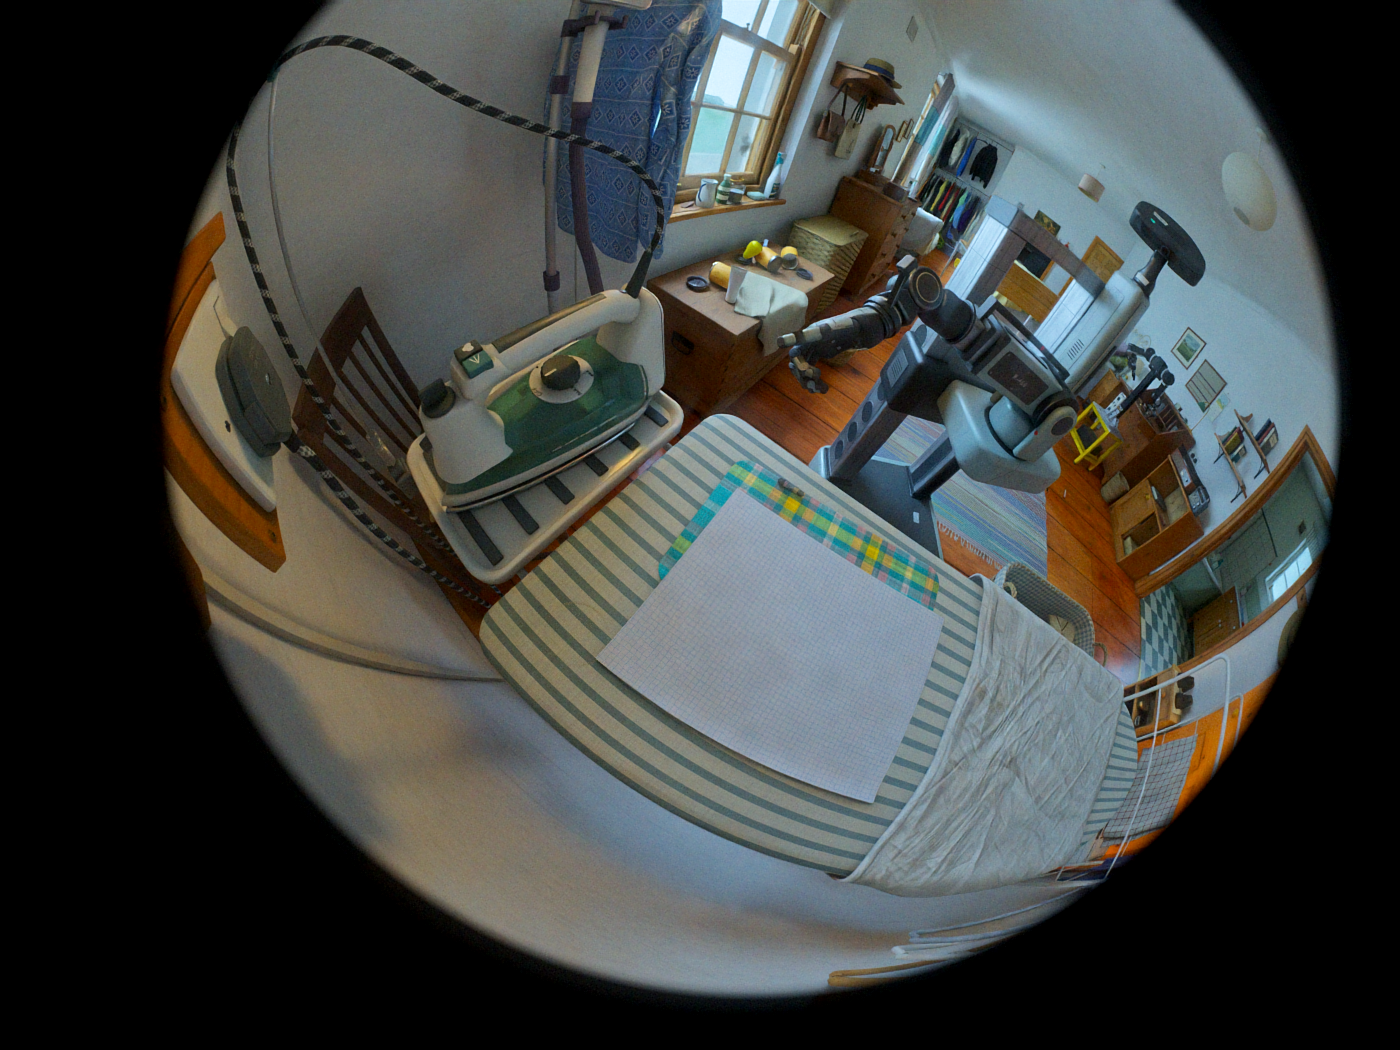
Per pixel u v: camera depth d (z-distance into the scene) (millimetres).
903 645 289
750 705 228
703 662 246
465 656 468
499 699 433
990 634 307
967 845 116
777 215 1897
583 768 421
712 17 320
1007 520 1624
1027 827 111
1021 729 221
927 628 306
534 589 243
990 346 509
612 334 361
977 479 671
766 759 195
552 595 246
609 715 195
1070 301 666
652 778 167
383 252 442
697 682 233
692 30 333
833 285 2317
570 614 241
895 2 1054
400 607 357
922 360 763
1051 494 1908
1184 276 317
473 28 258
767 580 309
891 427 969
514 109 498
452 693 299
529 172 658
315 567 173
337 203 273
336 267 345
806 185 1929
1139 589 1441
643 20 347
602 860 152
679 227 1307
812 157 1751
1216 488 1014
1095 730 198
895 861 115
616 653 231
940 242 5516
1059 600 624
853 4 923
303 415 224
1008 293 2708
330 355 312
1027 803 141
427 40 199
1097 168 2204
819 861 124
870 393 1024
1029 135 2971
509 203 670
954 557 1389
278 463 173
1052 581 1407
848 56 1248
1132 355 1889
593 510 1138
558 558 269
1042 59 1059
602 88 477
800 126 1475
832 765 198
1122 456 2108
